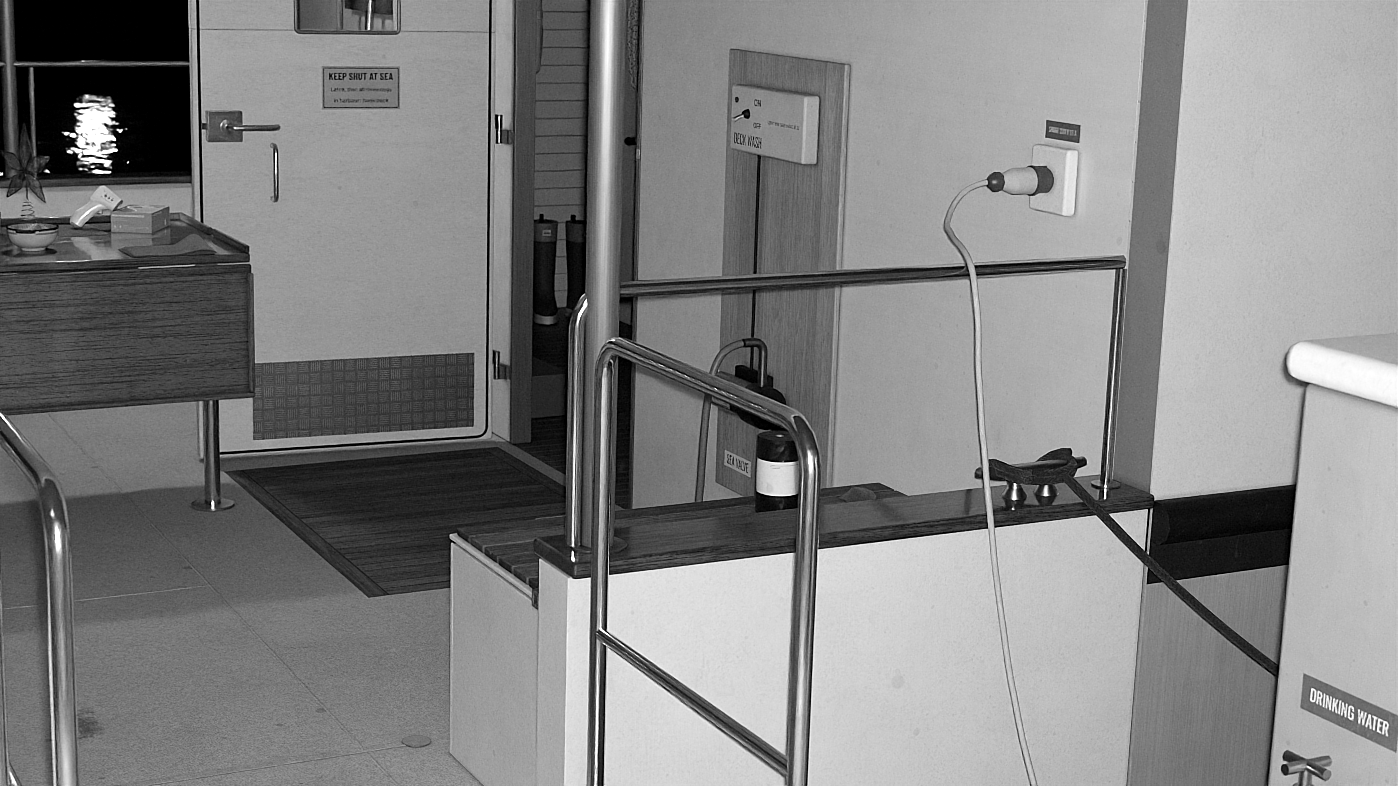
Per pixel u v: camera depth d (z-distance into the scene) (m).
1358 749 2.551
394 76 6.465
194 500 6.069
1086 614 4.024
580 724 3.558
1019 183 4.134
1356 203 4.123
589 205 3.434
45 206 8.177
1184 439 4.043
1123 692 4.108
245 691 4.594
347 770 4.186
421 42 6.476
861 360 4.919
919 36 4.610
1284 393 4.138
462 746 4.220
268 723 4.416
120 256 5.629
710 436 5.616
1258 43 3.929
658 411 5.881
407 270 6.610
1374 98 4.090
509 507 6.095
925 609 3.844
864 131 4.835
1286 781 2.667
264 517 5.921
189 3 6.207
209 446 5.962
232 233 6.377
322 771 4.178
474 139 6.604
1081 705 4.065
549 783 3.625
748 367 5.357
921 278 3.764
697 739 3.673
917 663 3.861
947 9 4.509
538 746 3.656
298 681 4.662
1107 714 4.100
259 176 6.372
